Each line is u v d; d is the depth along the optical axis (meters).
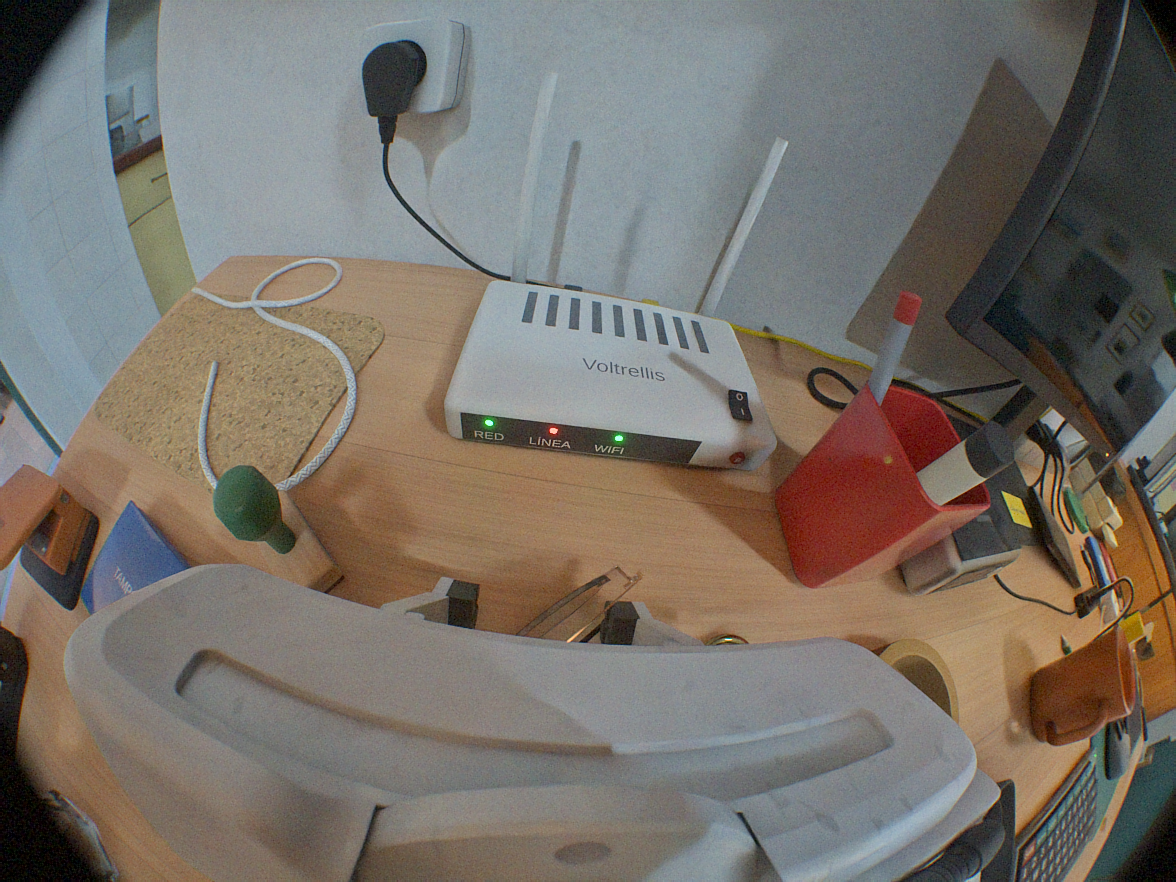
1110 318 0.122
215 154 0.176
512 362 0.194
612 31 0.170
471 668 0.068
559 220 0.287
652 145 0.238
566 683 0.071
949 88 0.149
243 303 0.203
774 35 0.160
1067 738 0.080
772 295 0.333
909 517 0.124
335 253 0.293
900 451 0.129
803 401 0.296
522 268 0.242
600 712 0.063
